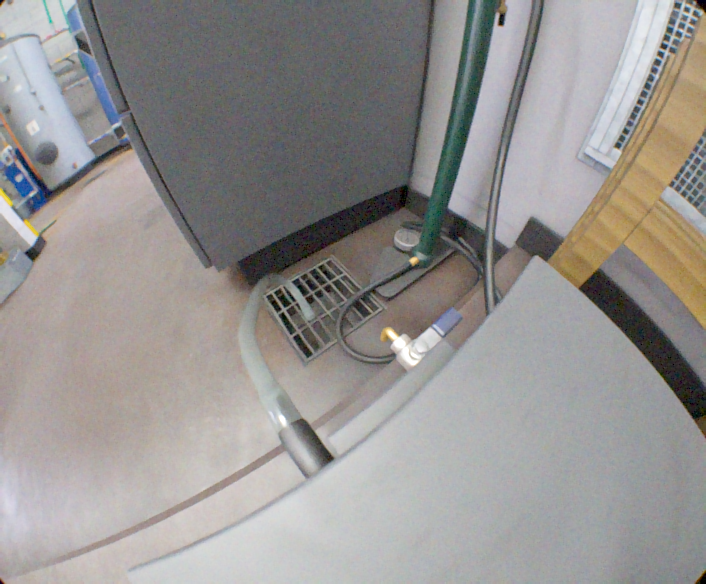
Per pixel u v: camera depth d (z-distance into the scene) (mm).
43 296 482
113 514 183
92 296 478
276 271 510
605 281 280
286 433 127
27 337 369
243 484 194
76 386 315
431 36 287
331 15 193
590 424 64
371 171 470
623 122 143
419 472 64
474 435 70
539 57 187
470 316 323
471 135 377
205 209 303
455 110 241
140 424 297
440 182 336
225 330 426
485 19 133
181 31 123
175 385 351
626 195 116
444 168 315
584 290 325
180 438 295
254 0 136
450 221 547
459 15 221
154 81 146
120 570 89
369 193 516
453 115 249
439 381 84
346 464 67
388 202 600
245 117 248
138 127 169
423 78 369
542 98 228
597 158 202
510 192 381
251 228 383
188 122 206
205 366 379
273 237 430
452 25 245
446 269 513
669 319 183
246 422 324
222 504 177
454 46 274
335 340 417
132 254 581
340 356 398
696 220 104
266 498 187
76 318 428
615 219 136
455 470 64
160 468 257
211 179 279
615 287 265
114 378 343
